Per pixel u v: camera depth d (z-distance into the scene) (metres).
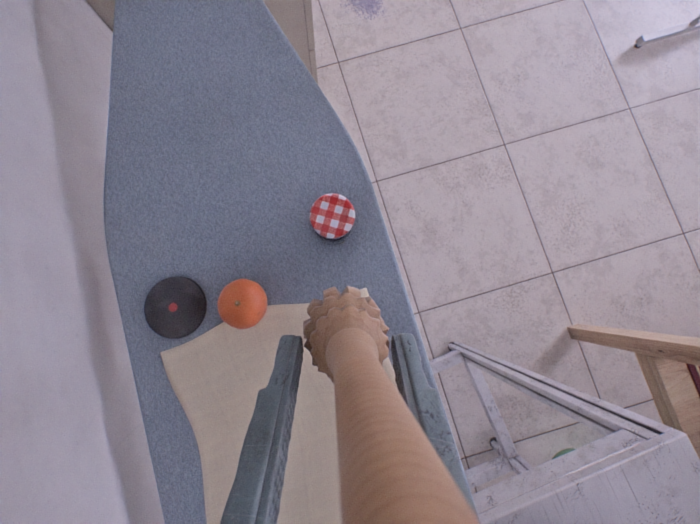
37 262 0.307
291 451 0.323
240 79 0.371
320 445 0.323
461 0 1.331
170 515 0.318
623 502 0.391
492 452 1.126
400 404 0.055
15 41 0.360
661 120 1.262
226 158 0.360
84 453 0.298
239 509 0.091
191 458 0.324
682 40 1.301
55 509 0.258
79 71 0.465
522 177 1.241
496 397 1.147
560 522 0.389
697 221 1.214
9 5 0.367
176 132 0.364
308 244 0.348
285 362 0.142
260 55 0.374
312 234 0.349
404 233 1.220
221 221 0.352
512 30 1.313
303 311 0.339
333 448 0.323
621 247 1.205
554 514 0.390
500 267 1.201
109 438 0.331
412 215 1.228
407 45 1.310
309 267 0.345
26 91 0.355
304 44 0.765
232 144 0.362
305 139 0.362
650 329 1.169
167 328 0.333
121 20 0.381
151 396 0.331
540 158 1.249
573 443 1.127
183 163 0.360
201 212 0.353
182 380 0.332
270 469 0.102
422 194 1.237
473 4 1.329
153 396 0.331
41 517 0.247
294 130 0.363
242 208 0.353
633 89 1.278
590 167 1.243
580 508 0.391
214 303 0.341
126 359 0.389
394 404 0.053
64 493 0.269
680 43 1.299
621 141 1.253
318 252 0.347
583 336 1.102
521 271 1.199
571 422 1.135
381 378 0.068
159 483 0.321
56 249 0.333
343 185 0.355
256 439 0.110
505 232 1.216
